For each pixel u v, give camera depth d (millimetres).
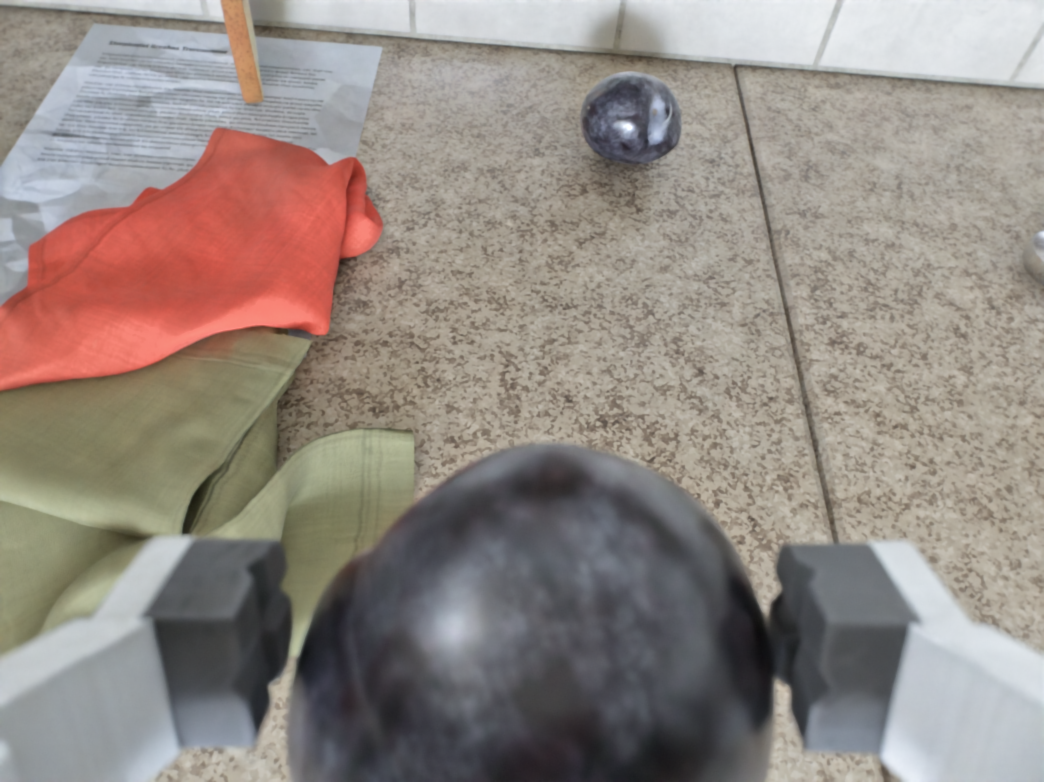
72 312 409
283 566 101
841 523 396
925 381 452
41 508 351
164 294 422
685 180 542
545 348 448
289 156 493
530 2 595
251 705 90
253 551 95
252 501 339
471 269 480
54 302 415
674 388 437
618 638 81
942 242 523
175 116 546
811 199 539
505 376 435
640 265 492
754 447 418
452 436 410
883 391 446
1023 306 493
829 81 625
